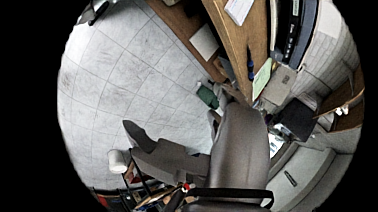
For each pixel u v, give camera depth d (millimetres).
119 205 762
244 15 156
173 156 58
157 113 1090
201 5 506
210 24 702
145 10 458
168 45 763
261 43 292
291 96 1212
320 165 936
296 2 115
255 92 576
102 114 581
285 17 235
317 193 494
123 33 451
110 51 446
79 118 367
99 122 573
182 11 501
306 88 833
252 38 238
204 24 659
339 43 206
